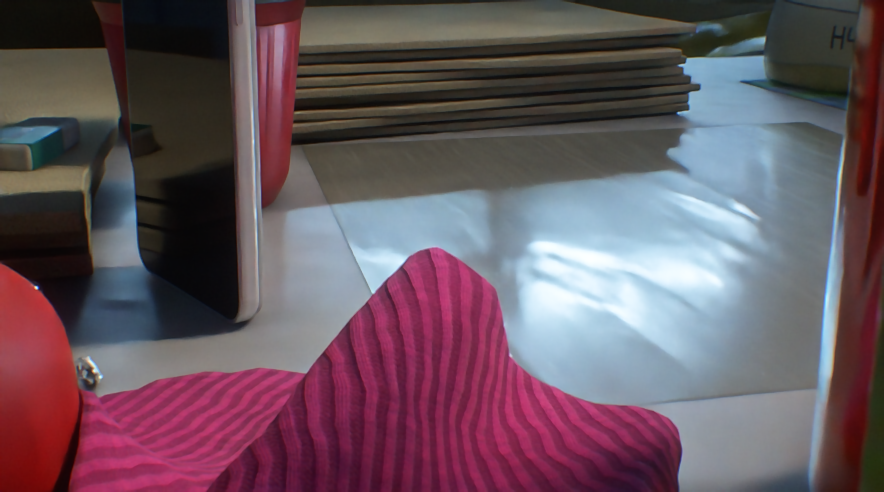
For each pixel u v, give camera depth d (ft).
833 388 0.742
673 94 2.207
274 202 1.587
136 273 1.291
